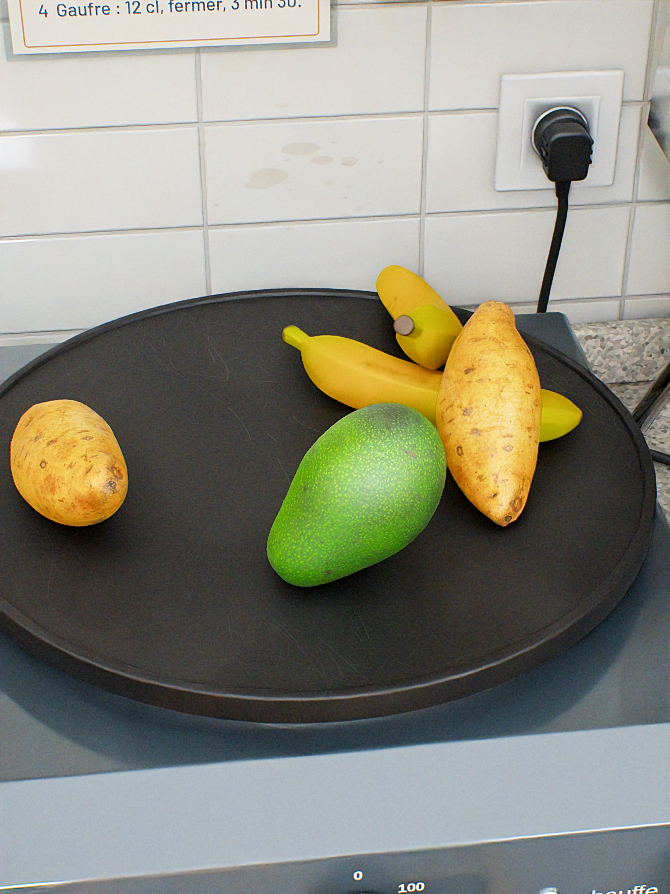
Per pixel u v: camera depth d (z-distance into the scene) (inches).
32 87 41.05
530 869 28.04
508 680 28.64
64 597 29.76
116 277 44.34
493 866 27.87
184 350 37.02
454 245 45.11
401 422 28.99
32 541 31.14
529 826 27.70
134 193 43.02
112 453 30.34
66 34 40.21
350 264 45.03
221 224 43.85
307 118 42.46
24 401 35.23
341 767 27.95
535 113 42.78
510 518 31.19
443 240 44.98
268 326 37.92
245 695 27.52
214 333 37.65
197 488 32.59
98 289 44.47
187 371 36.27
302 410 34.97
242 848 27.22
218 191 43.30
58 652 28.58
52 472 30.08
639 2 41.84
